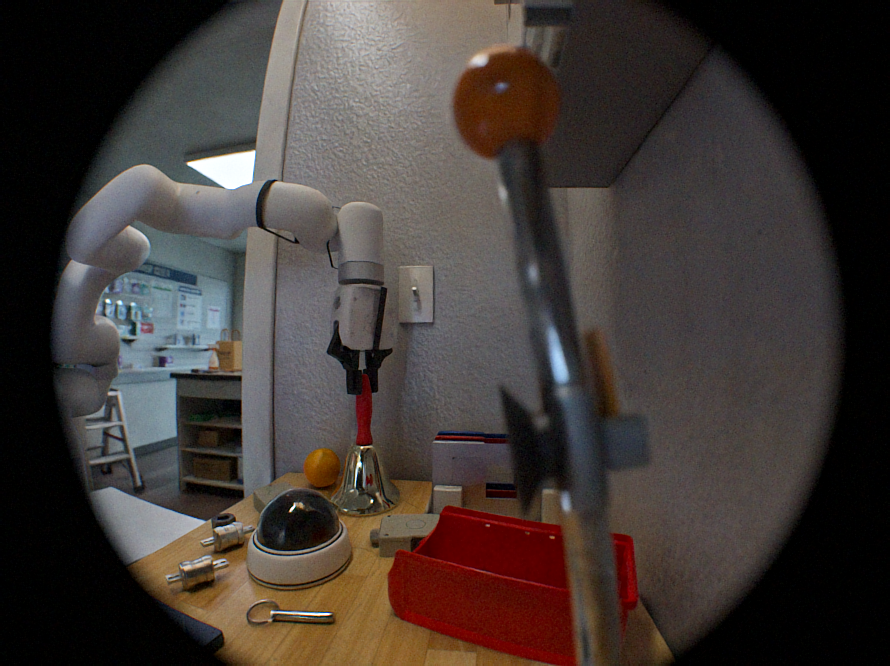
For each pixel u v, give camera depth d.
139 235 0.529
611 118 0.291
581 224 0.572
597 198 0.485
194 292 3.861
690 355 0.261
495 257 0.674
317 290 0.709
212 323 4.168
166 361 3.335
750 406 0.191
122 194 0.421
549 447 0.105
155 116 1.665
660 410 0.309
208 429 2.569
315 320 0.707
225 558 0.365
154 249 3.292
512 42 0.322
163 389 3.426
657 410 0.315
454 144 0.693
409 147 0.702
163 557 0.343
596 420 0.099
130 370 2.869
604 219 0.459
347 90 0.725
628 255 0.383
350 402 0.691
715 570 0.205
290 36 0.733
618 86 0.250
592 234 0.514
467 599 0.268
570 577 0.110
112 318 2.811
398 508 0.530
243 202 0.478
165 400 3.447
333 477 0.598
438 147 0.696
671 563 0.267
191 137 1.939
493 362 0.665
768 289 0.176
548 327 0.110
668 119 0.274
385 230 0.699
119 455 2.207
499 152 0.117
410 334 0.685
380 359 0.582
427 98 0.704
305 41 0.745
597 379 0.112
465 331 0.673
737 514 0.193
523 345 0.661
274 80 0.730
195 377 2.364
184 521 0.625
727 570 0.192
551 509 0.453
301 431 0.699
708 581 0.211
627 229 0.383
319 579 0.337
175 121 1.754
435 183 0.693
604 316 0.467
